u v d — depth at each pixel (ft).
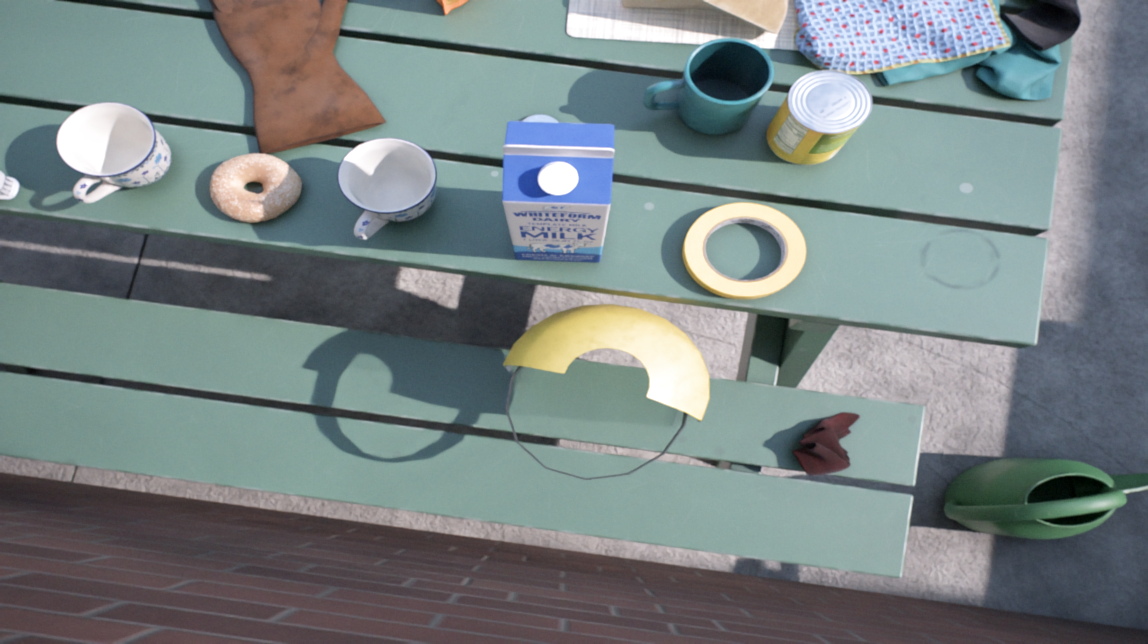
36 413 4.130
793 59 3.438
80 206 3.321
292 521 4.890
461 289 5.683
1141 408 5.568
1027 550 5.412
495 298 5.674
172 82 3.410
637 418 4.138
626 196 3.337
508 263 3.289
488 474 4.089
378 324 5.641
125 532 3.598
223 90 3.405
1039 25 3.418
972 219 3.332
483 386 4.161
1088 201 5.805
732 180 3.350
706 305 3.332
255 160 3.264
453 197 3.333
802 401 4.155
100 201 3.325
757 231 3.315
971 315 3.262
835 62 3.380
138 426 4.121
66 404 4.138
